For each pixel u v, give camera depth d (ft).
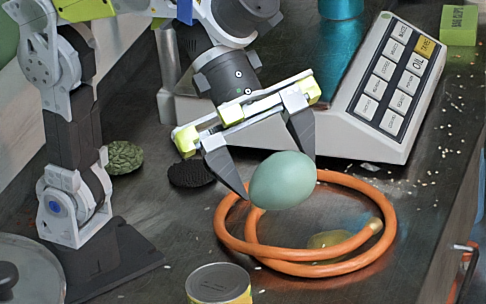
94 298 5.150
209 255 5.340
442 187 5.648
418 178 5.718
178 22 4.160
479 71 6.480
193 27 4.137
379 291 5.075
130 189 5.787
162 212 5.621
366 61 6.037
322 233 5.420
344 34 6.127
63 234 5.074
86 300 5.132
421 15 7.030
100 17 4.256
